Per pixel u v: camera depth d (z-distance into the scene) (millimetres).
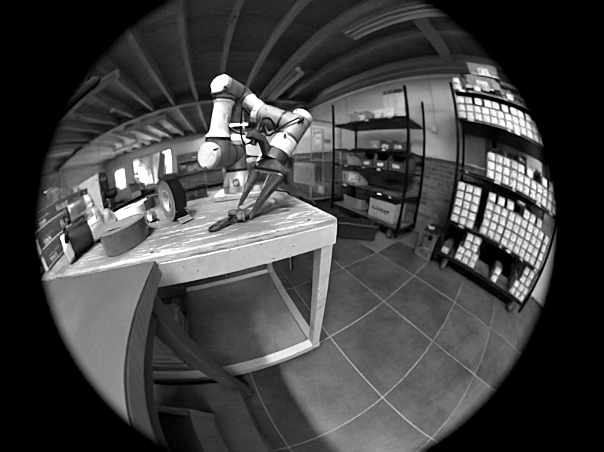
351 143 2971
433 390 265
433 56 683
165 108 2207
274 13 599
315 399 431
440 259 1312
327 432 246
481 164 906
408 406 254
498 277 567
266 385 505
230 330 641
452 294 841
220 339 584
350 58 1430
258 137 310
